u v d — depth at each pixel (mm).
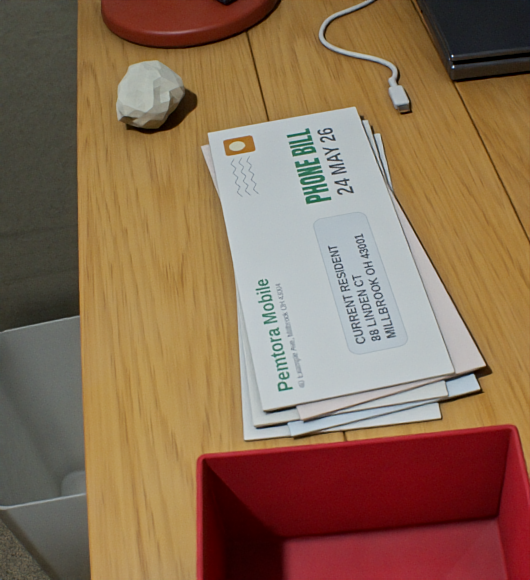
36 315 1268
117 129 733
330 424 532
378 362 547
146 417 553
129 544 499
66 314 1274
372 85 737
